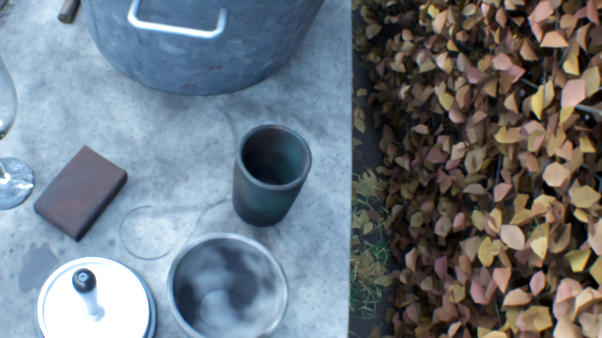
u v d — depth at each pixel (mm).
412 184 1127
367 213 1355
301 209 731
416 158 1132
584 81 591
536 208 642
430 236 1072
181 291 620
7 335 584
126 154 726
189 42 677
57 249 647
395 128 1326
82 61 787
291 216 724
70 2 813
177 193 712
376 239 1326
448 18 1005
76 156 687
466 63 932
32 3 827
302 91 826
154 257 665
